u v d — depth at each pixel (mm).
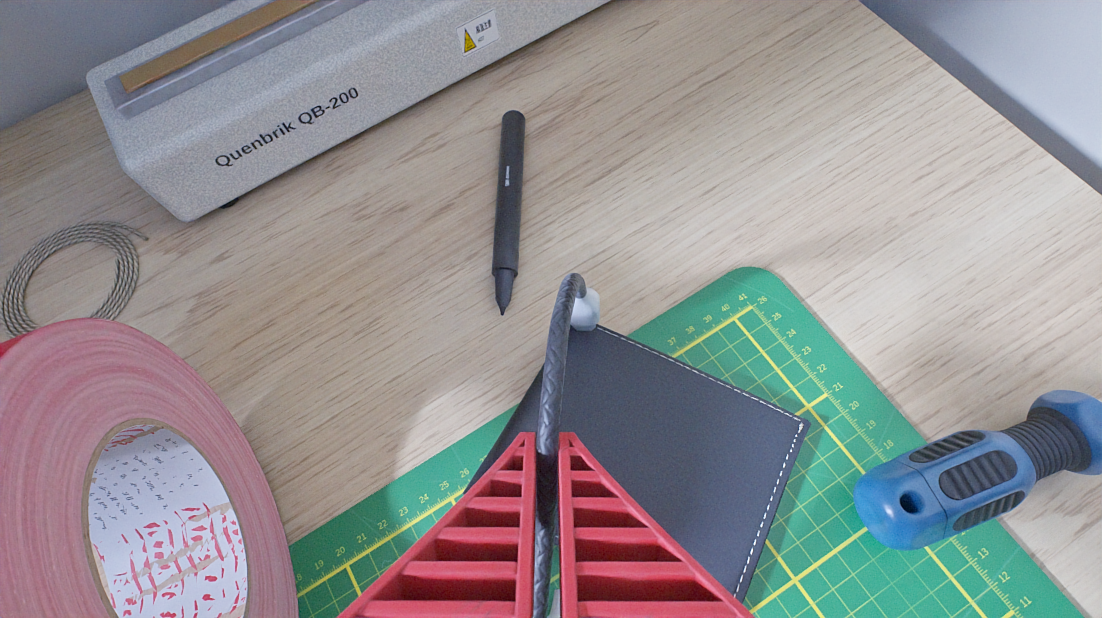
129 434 206
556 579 252
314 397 295
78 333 189
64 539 153
